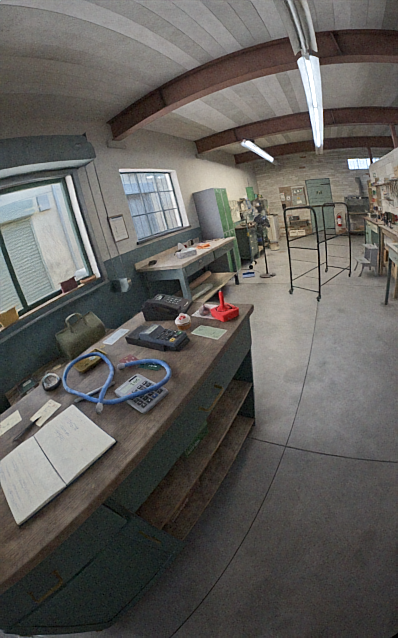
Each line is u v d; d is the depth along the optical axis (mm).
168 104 1749
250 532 728
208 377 715
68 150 1597
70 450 452
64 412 592
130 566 412
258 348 2162
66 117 1675
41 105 1253
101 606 270
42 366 1892
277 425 1316
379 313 2021
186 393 599
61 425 539
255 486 972
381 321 1887
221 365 789
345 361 1615
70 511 306
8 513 274
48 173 1703
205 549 690
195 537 764
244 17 600
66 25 450
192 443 868
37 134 1517
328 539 542
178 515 835
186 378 657
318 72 925
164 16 588
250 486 981
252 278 4087
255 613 306
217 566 589
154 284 3201
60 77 981
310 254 4770
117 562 373
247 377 1193
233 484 1021
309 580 384
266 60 1048
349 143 3576
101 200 2341
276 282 3635
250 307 984
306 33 499
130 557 417
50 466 409
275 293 3243
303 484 883
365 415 1099
